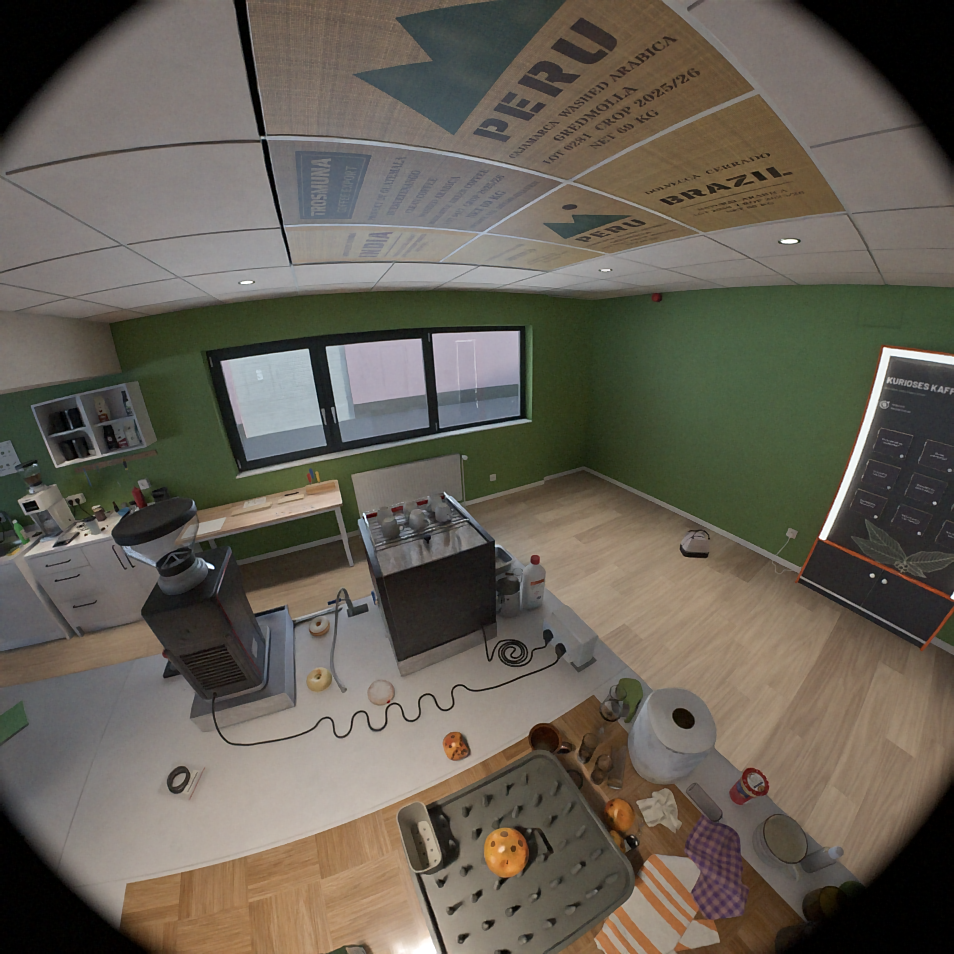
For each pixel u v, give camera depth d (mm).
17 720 638
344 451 3245
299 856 528
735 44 296
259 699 827
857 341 1674
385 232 1327
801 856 379
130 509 2197
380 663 1077
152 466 2367
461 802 520
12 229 486
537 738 776
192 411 2400
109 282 1124
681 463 3365
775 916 325
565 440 4527
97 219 629
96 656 1810
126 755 665
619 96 489
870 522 1709
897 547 1548
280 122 514
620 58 387
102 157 420
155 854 459
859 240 915
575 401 4365
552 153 739
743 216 999
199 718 752
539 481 4451
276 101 450
